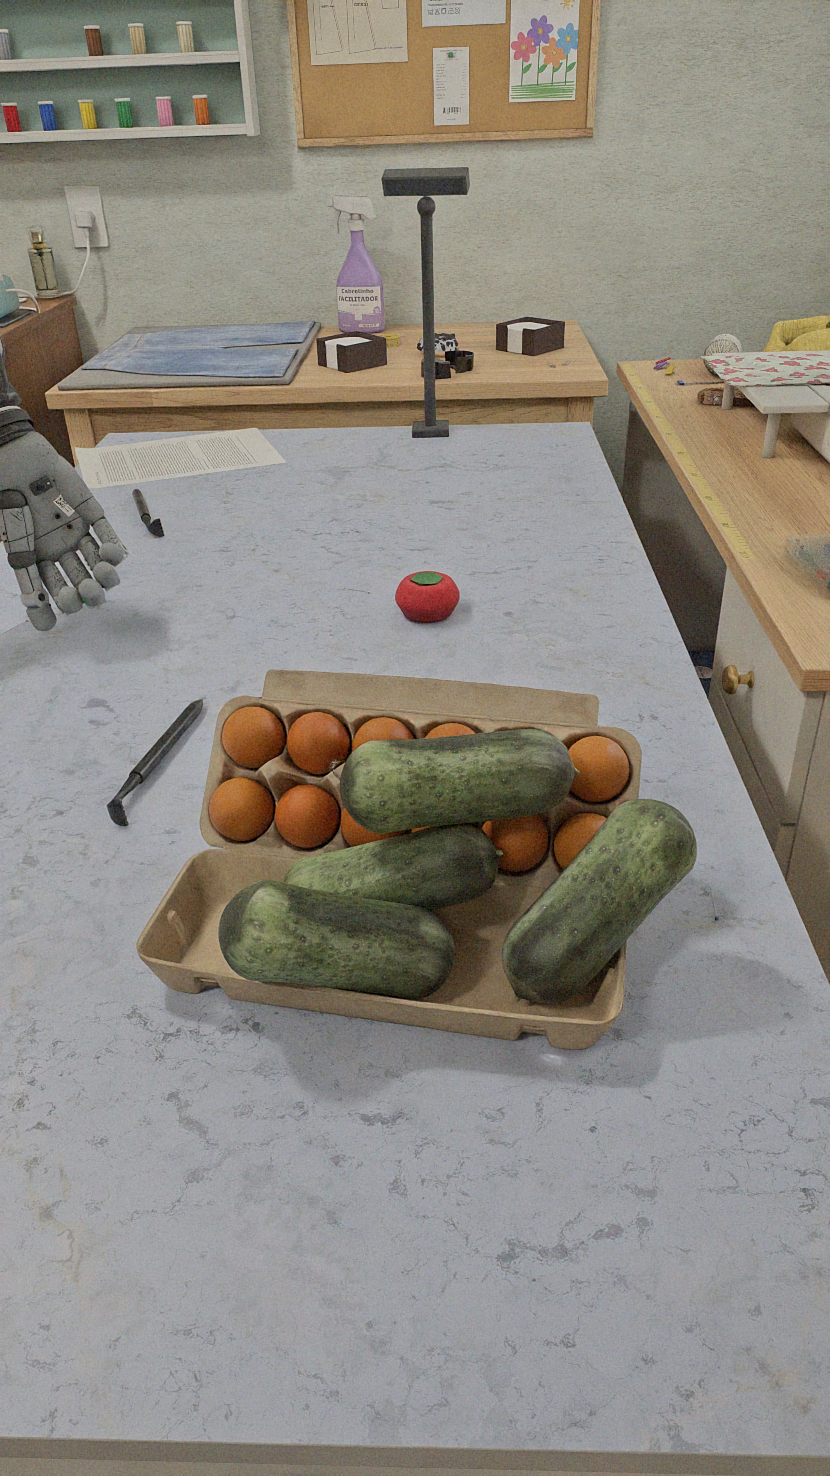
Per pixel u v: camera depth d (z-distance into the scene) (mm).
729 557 1226
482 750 611
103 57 1965
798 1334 453
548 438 1616
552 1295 471
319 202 2160
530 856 651
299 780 705
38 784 840
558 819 665
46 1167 537
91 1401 439
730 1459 417
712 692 1360
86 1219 511
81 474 1538
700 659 2317
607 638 1027
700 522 2211
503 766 606
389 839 642
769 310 2238
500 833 648
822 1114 548
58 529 1040
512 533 1277
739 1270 478
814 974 634
